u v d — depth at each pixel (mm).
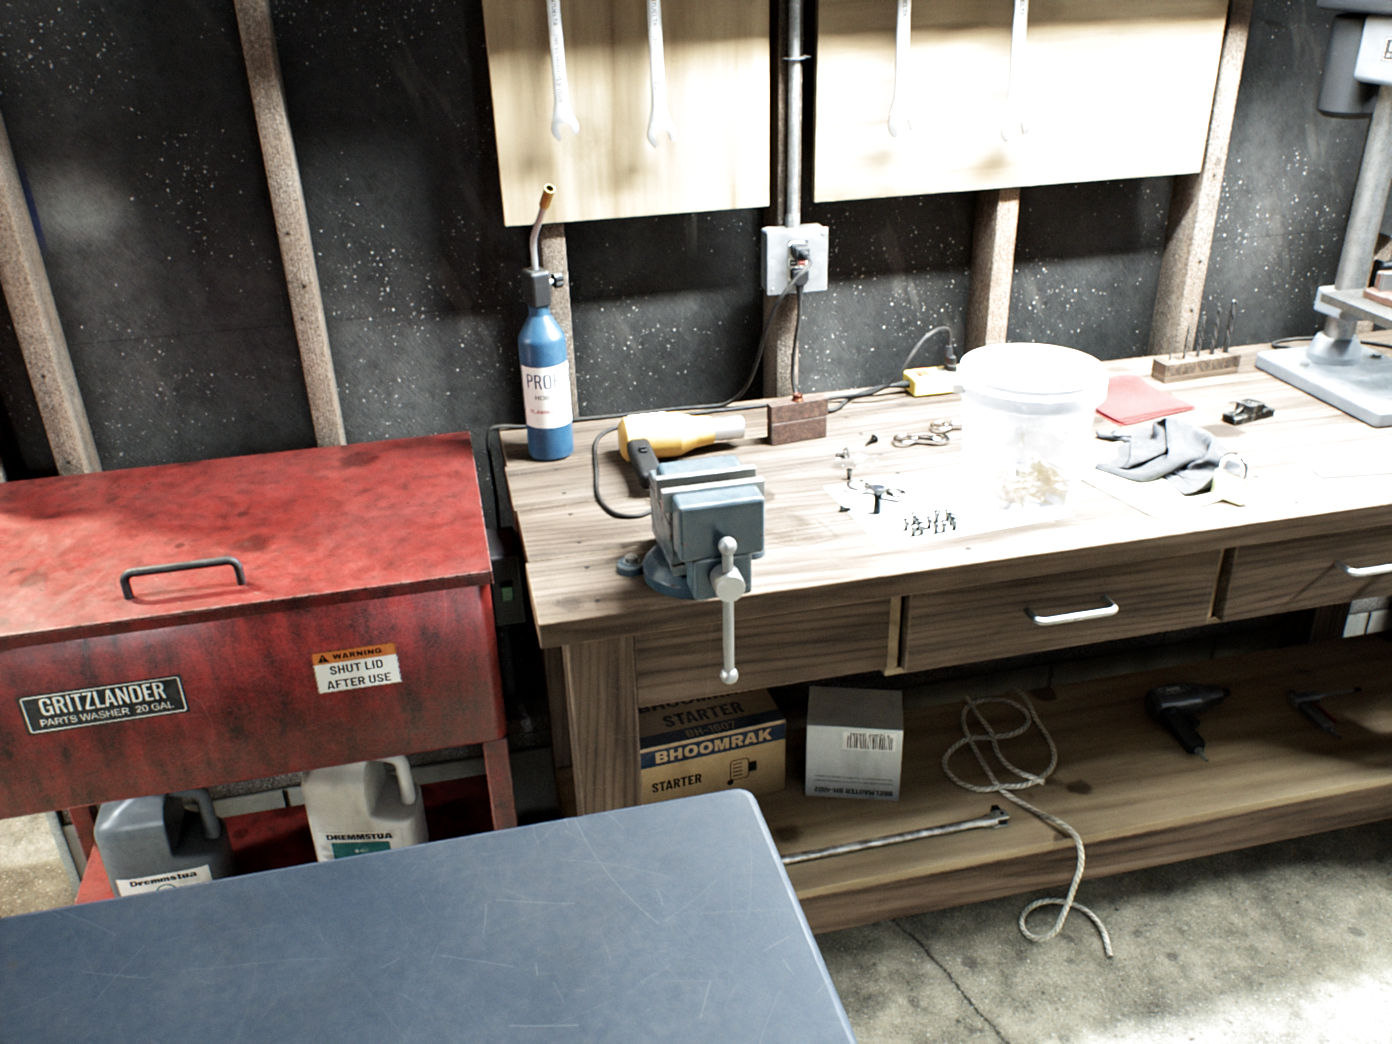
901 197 2129
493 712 1679
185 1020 330
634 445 1823
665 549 1510
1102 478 1777
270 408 2035
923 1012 2009
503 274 2026
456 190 1947
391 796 2016
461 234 1980
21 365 1911
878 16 1873
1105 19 1959
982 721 2309
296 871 381
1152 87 2031
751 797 408
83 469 1921
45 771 1558
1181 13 1984
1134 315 2347
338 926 360
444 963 346
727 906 363
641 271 2079
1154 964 2087
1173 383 2131
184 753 1594
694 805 405
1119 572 1658
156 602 1519
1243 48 2057
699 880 373
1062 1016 1994
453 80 1872
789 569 1562
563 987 337
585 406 2168
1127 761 2213
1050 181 2065
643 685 1582
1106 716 2337
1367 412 1933
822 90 1904
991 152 2016
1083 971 2077
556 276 1802
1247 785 2144
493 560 1739
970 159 2013
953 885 2019
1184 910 2197
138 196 1843
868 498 1744
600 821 399
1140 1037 1953
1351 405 1965
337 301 1983
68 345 1916
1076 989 2043
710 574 1393
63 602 1525
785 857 1986
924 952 2125
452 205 1956
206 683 1555
